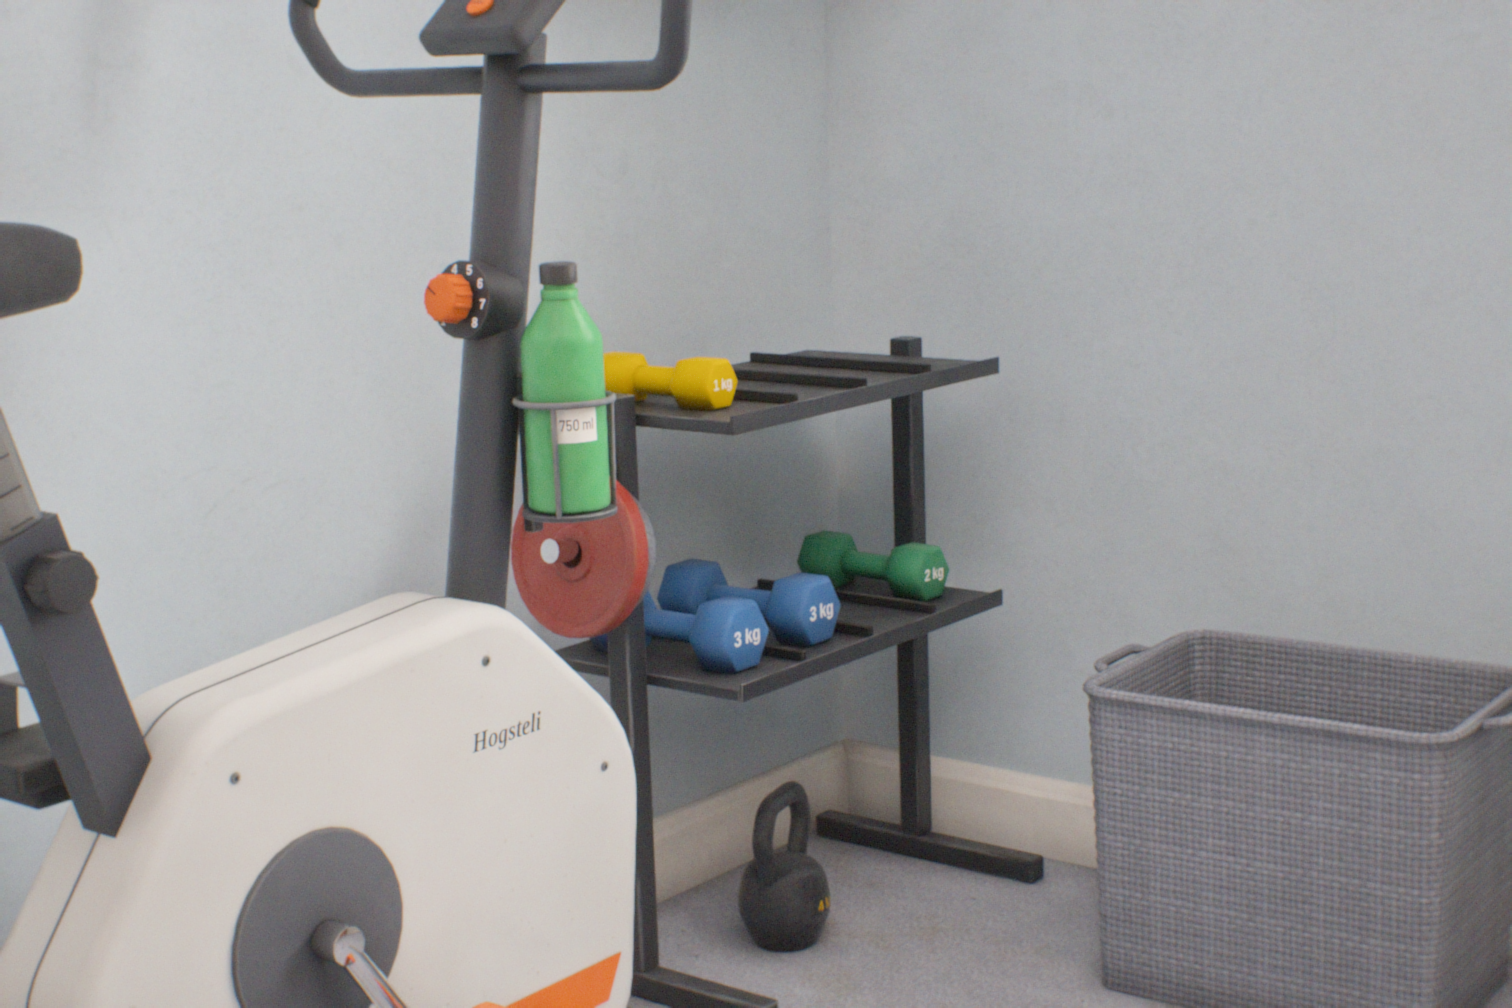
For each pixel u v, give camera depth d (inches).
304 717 71.03
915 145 113.54
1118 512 109.87
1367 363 100.84
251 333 89.09
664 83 73.57
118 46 83.19
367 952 73.65
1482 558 99.07
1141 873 96.43
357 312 93.22
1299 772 91.22
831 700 121.31
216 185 87.16
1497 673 97.18
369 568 94.97
